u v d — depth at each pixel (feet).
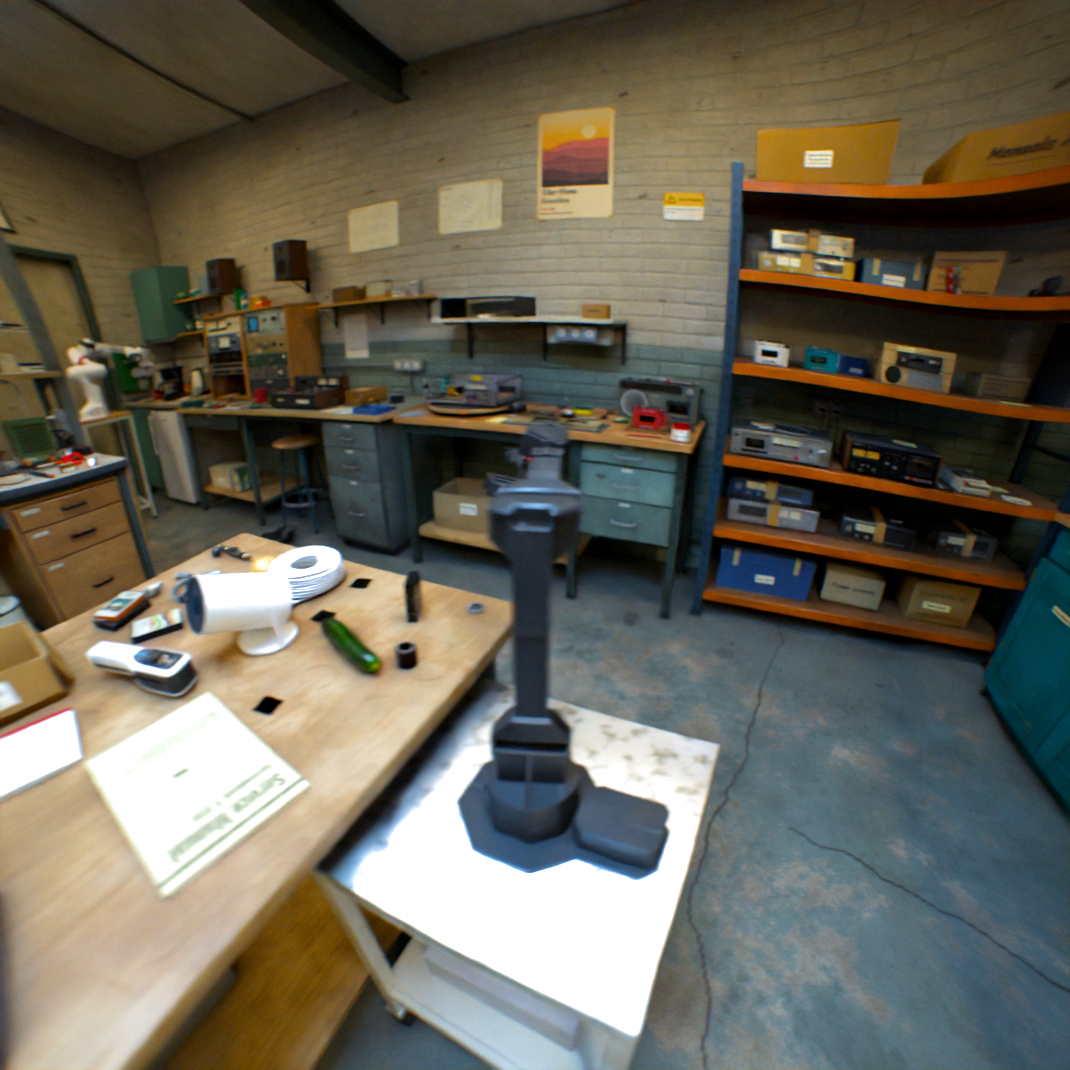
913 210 5.336
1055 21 4.828
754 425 6.985
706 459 8.602
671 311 7.857
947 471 6.138
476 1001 2.508
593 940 1.631
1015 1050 2.779
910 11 5.131
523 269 8.513
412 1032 2.803
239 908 1.407
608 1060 1.509
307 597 3.338
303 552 3.611
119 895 1.411
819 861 3.933
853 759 5.039
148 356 11.767
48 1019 1.167
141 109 8.772
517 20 6.461
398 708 2.437
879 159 4.758
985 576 5.846
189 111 8.826
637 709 6.065
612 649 7.195
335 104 8.411
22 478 5.679
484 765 2.449
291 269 9.547
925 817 4.199
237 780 1.896
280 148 9.268
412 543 9.396
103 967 1.247
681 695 6.275
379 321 10.069
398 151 8.382
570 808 2.056
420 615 3.216
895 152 5.610
